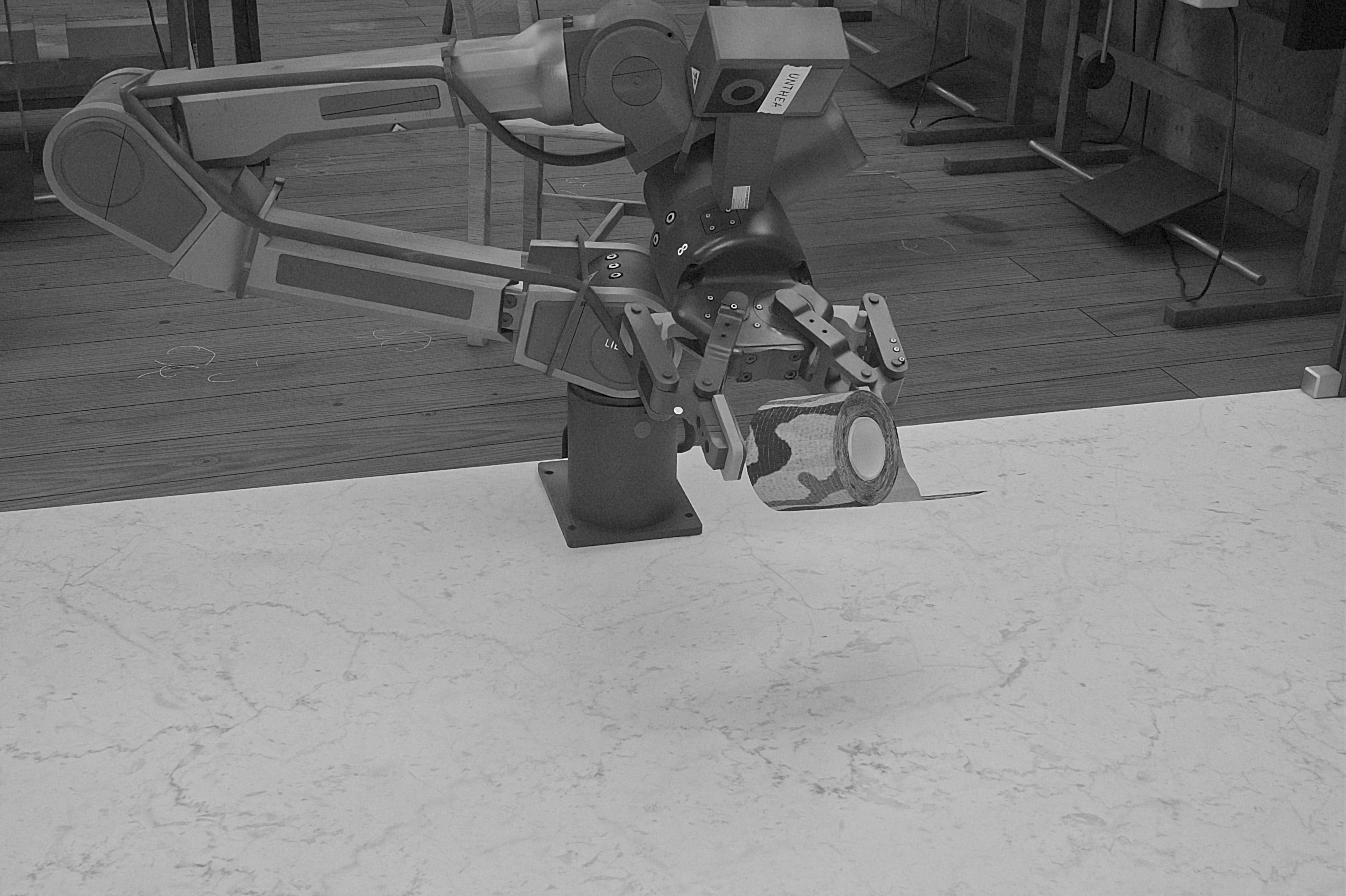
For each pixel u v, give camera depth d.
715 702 0.830
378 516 0.990
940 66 4.912
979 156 4.390
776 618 0.899
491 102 0.861
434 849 0.728
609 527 0.971
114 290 3.531
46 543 0.953
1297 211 4.053
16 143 4.458
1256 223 4.078
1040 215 4.093
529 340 0.903
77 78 3.849
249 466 2.832
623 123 0.859
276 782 0.766
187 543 0.957
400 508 0.999
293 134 0.864
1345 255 3.885
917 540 0.978
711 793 0.766
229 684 0.834
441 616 0.894
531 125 3.072
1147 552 0.970
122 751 0.784
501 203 4.086
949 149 4.575
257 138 0.863
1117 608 0.915
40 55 4.510
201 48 4.258
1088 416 1.133
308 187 4.168
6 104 4.182
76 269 3.636
